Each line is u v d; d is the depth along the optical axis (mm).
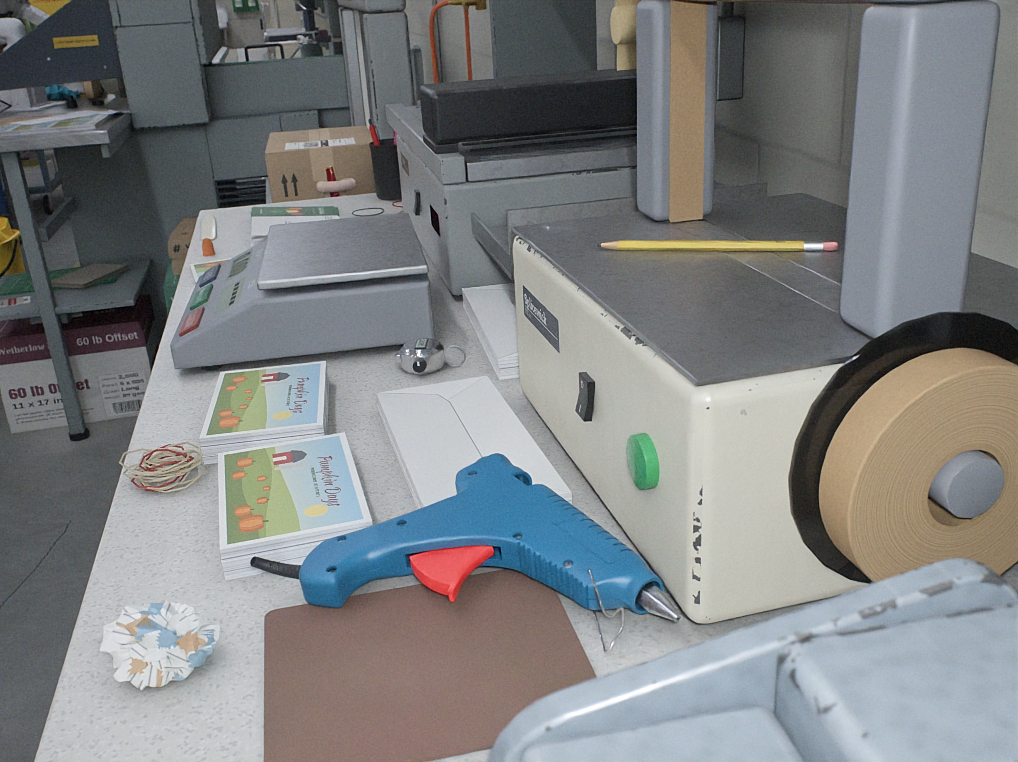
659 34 768
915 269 528
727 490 536
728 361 533
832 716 248
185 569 678
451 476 743
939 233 523
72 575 2314
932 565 291
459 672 555
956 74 492
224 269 1202
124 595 653
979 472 517
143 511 758
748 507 544
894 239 519
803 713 262
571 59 1795
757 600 570
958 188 516
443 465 761
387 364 1018
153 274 3377
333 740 511
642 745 268
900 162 504
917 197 512
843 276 563
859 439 513
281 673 563
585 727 277
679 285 664
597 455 694
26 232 2776
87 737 529
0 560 2395
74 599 2221
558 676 547
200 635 571
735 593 564
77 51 3067
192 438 876
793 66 1220
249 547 659
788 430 532
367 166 2164
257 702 547
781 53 1245
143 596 650
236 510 701
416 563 621
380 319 1028
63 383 2951
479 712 524
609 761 263
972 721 242
